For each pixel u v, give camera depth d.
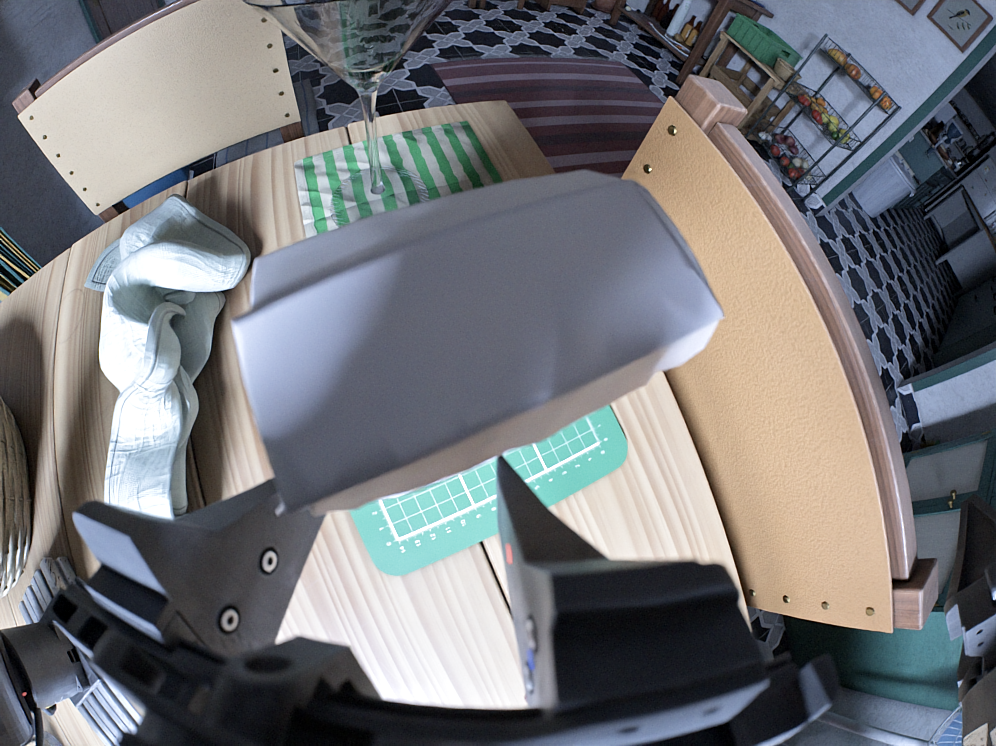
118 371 0.159
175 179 1.032
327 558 0.202
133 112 0.291
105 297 0.149
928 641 0.364
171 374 0.170
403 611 0.200
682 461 0.256
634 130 1.524
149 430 0.162
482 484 0.228
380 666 0.185
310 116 1.255
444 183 0.294
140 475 0.145
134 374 0.166
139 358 0.166
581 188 0.092
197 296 0.212
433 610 0.203
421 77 1.434
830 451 0.184
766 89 1.313
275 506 0.088
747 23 1.171
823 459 0.190
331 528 0.208
